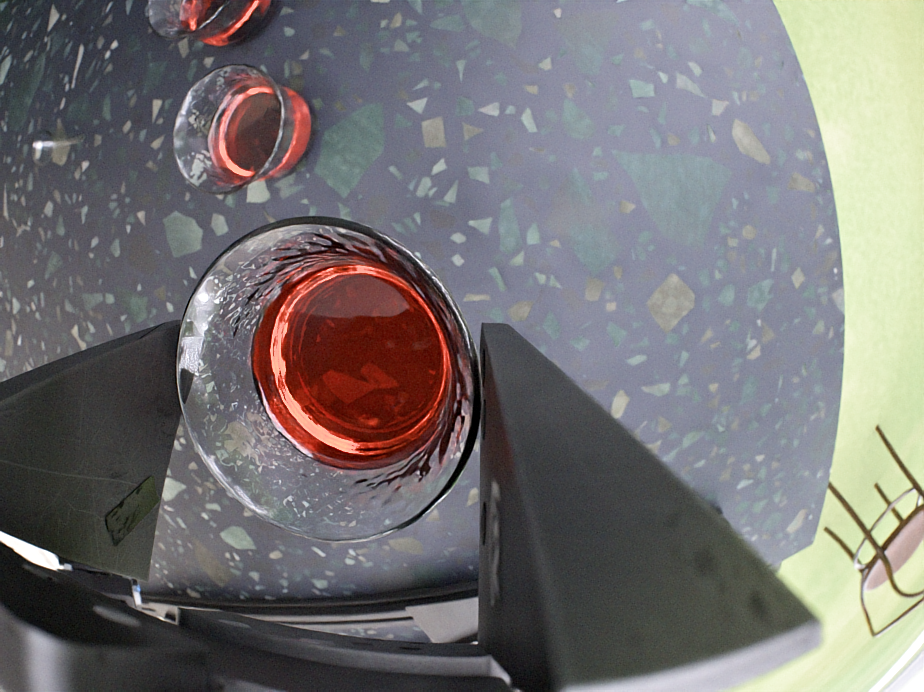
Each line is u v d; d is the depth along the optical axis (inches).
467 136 10.38
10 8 7.08
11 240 12.15
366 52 9.62
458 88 9.91
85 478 2.48
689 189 10.32
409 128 10.39
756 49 8.34
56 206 11.52
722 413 12.71
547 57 9.40
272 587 17.83
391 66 9.76
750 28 8.09
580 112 9.89
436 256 11.61
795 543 15.07
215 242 11.82
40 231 11.94
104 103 10.04
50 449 2.11
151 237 11.86
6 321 13.84
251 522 16.09
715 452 13.28
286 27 9.33
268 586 17.84
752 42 8.27
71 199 11.41
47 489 2.01
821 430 12.71
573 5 8.71
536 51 9.36
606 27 8.87
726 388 12.37
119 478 2.93
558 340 12.22
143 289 12.57
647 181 10.38
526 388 2.44
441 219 11.23
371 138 10.53
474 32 9.28
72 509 2.25
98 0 8.23
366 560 16.22
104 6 8.40
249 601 18.37
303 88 10.05
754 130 9.37
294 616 16.82
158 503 3.49
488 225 11.21
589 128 10.03
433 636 15.95
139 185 11.20
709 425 12.90
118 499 2.87
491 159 10.56
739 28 8.17
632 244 11.05
